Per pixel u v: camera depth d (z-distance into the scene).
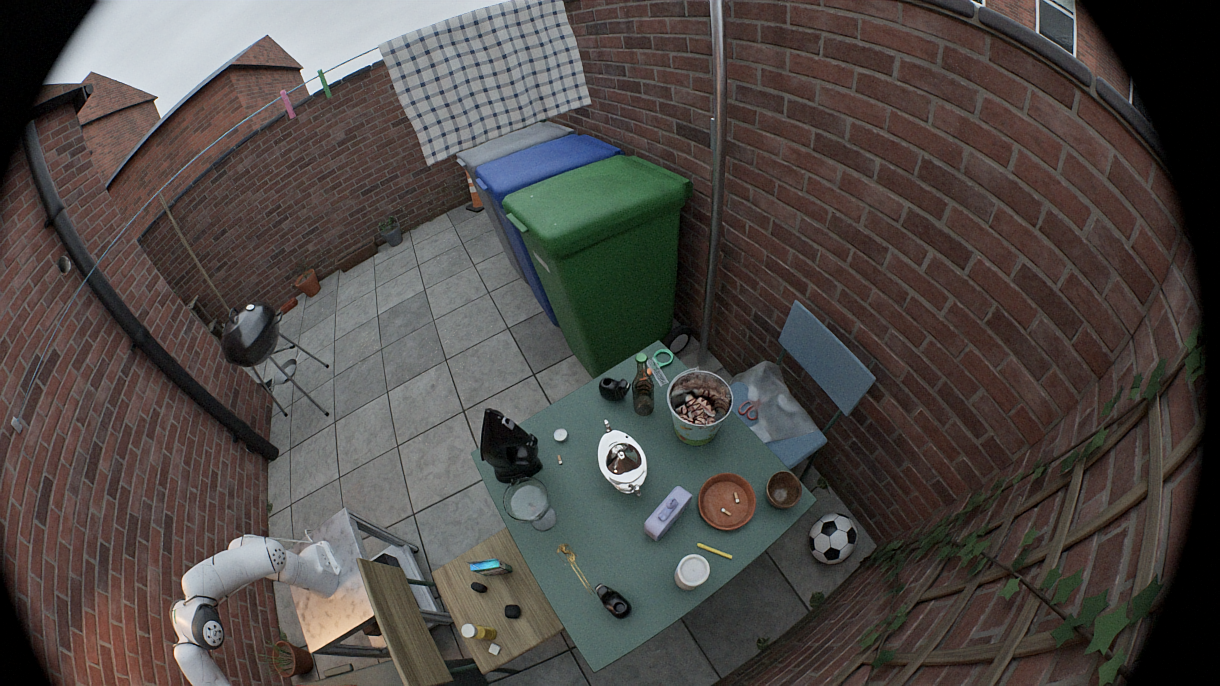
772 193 1.102
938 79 0.388
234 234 2.523
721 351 1.956
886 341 0.942
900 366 0.921
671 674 1.167
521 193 1.406
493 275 2.826
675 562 0.819
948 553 0.555
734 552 0.807
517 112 0.743
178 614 0.406
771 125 0.932
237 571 0.628
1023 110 0.235
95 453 0.591
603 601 0.733
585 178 1.401
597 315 1.595
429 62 0.565
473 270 2.919
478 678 1.164
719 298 1.736
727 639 1.214
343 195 3.008
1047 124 0.194
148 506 0.853
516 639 0.969
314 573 0.934
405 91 0.588
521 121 0.765
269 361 2.783
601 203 1.255
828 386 1.121
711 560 0.806
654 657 1.222
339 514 1.178
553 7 0.574
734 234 1.403
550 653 1.282
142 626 0.486
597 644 0.727
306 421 2.237
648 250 1.472
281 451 2.109
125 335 0.947
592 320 1.601
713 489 0.904
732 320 1.724
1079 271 0.267
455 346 2.413
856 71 0.569
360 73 2.252
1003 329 0.530
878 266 0.858
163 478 1.028
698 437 0.936
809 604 1.213
